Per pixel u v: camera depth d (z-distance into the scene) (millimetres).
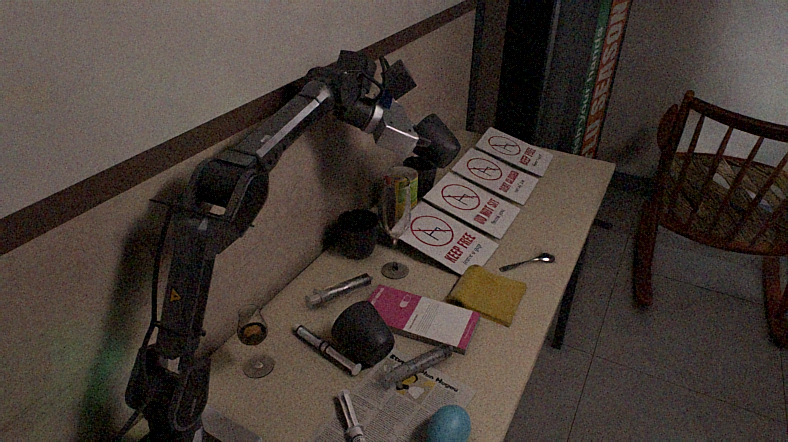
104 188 679
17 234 597
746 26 2357
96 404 757
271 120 800
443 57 1531
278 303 1060
